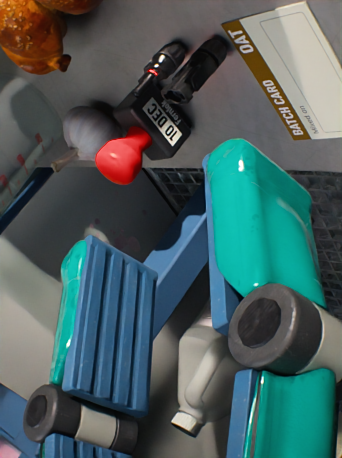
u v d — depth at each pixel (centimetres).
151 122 44.9
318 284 10.3
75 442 12.4
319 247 78.4
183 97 35.9
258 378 8.8
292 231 11.0
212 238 11.3
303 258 10.6
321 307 10.0
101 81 50.2
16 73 57.4
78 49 48.2
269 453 8.2
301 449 8.3
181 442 99.4
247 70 39.1
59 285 79.9
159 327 49.8
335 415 9.8
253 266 10.1
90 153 52.1
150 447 94.2
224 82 41.5
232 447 8.4
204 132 47.8
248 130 44.3
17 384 76.1
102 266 14.9
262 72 38.1
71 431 12.6
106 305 14.4
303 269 10.4
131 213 87.7
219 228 11.2
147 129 44.9
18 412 47.1
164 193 90.7
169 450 97.5
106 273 15.0
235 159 11.8
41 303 78.1
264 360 8.7
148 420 93.4
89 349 13.3
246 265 10.2
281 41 34.9
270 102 40.4
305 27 32.8
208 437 104.3
